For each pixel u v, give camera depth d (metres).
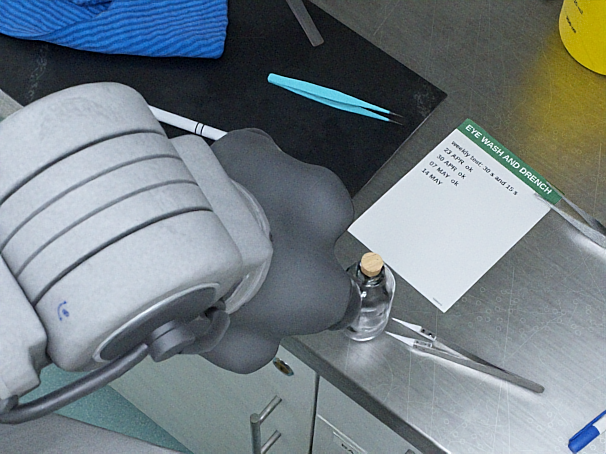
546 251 0.878
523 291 0.865
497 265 0.873
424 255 0.874
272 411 1.143
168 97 0.920
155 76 0.927
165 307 0.334
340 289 0.474
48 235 0.325
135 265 0.321
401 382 0.835
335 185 0.476
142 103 0.351
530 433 0.822
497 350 0.846
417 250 0.876
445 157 0.907
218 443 1.457
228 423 1.325
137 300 0.321
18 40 0.937
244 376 1.111
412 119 0.917
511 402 0.831
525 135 0.917
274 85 0.927
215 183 0.396
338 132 0.911
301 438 1.148
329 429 1.054
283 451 1.246
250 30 0.946
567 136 0.918
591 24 0.893
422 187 0.897
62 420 0.680
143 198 0.328
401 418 0.825
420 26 0.955
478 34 0.953
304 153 0.903
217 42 0.925
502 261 0.874
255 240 0.395
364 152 0.905
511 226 0.885
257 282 0.435
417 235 0.881
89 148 0.328
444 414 0.826
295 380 1.003
